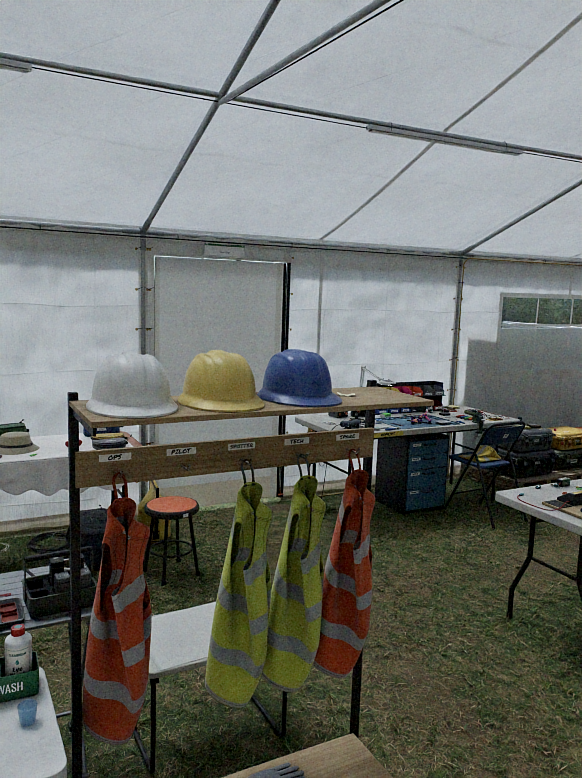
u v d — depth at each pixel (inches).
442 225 217.45
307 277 214.00
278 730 105.91
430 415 225.34
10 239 172.38
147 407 62.84
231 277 201.96
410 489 210.83
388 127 150.60
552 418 277.62
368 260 223.71
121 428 193.09
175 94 128.88
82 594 87.87
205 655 95.73
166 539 156.14
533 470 240.28
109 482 71.89
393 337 233.26
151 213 176.99
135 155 152.58
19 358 177.48
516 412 267.37
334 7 116.26
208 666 81.52
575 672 125.77
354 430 85.91
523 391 267.40
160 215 183.69
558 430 254.84
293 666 84.86
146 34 116.34
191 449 75.72
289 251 209.62
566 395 279.49
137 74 126.26
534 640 137.72
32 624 83.83
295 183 174.85
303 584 79.77
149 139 147.25
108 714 74.08
